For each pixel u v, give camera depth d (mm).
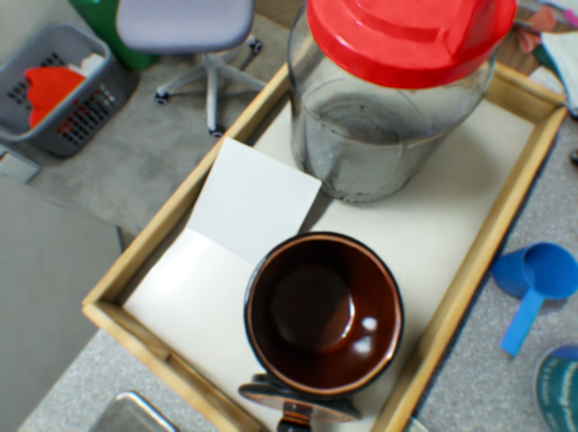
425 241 336
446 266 328
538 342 330
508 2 177
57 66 1461
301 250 239
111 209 1349
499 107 384
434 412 313
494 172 358
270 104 375
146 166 1407
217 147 341
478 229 339
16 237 702
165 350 295
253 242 332
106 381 329
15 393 576
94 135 1456
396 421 259
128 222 1330
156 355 273
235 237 336
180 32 986
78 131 1359
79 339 788
